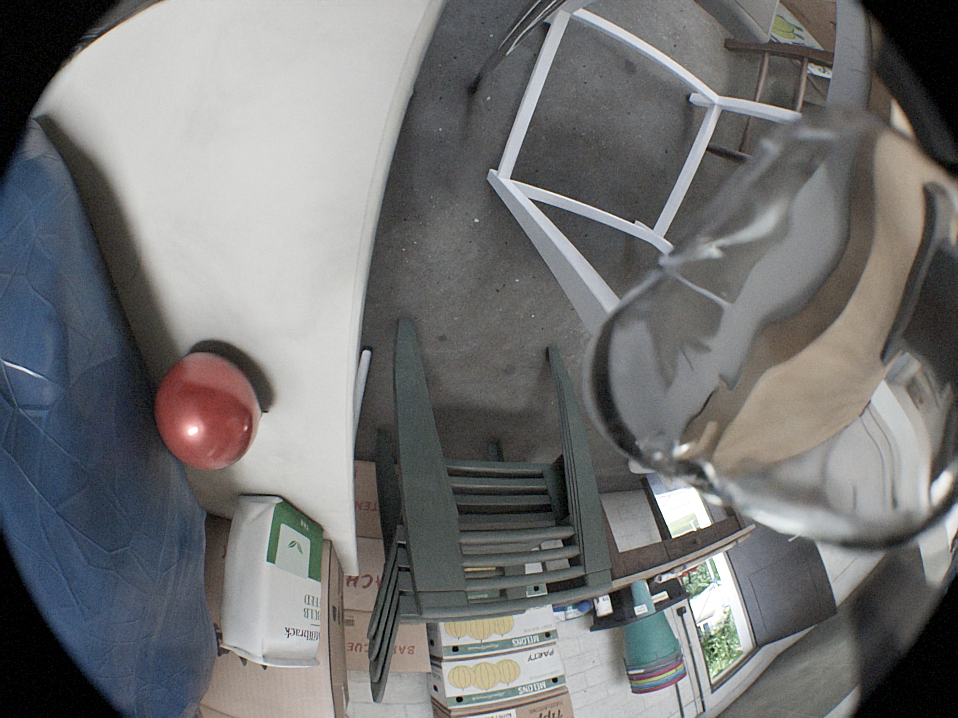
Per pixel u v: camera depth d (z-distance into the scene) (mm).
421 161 670
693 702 895
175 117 56
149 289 99
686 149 682
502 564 572
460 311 982
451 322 1005
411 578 512
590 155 699
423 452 677
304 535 257
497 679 824
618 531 2003
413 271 869
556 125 641
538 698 769
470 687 773
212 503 262
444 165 686
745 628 1497
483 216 790
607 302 241
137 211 73
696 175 737
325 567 308
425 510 587
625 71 536
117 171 55
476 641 945
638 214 823
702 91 462
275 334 133
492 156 684
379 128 85
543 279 942
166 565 74
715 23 375
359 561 1106
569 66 533
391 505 1079
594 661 1208
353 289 125
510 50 262
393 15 58
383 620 441
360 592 1003
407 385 788
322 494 246
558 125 641
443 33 456
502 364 1157
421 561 511
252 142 76
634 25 437
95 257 58
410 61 71
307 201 97
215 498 251
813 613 926
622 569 981
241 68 55
